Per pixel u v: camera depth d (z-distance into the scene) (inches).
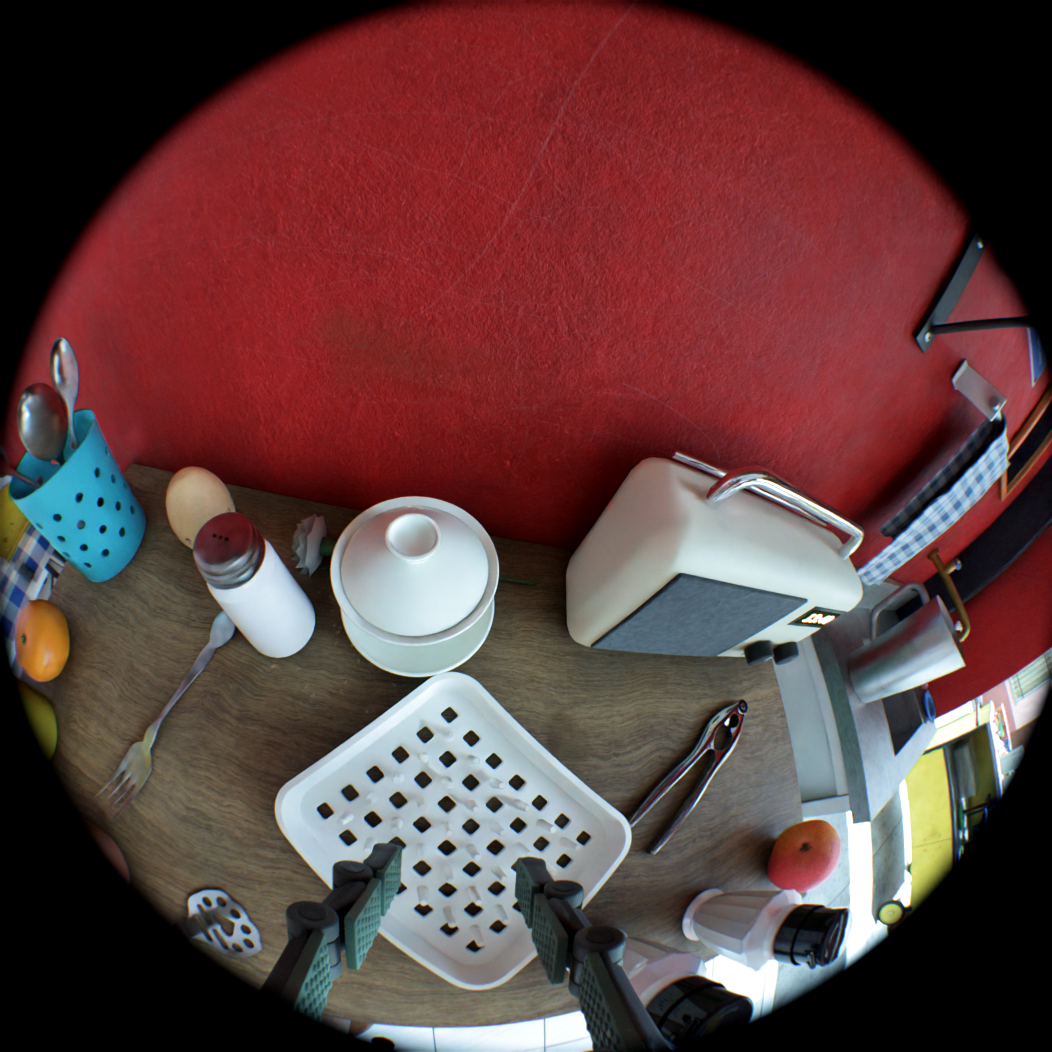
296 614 6.90
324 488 10.34
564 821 6.92
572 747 8.41
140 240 2.49
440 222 4.75
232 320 5.41
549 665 9.90
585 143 3.51
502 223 4.87
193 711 5.20
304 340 6.34
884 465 9.20
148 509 7.55
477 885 5.10
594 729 8.93
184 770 4.10
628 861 6.35
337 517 10.68
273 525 9.55
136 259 2.82
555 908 2.65
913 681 10.52
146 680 4.82
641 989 2.05
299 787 5.04
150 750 3.79
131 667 4.70
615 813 6.61
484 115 3.01
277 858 3.94
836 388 7.10
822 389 7.23
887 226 2.96
